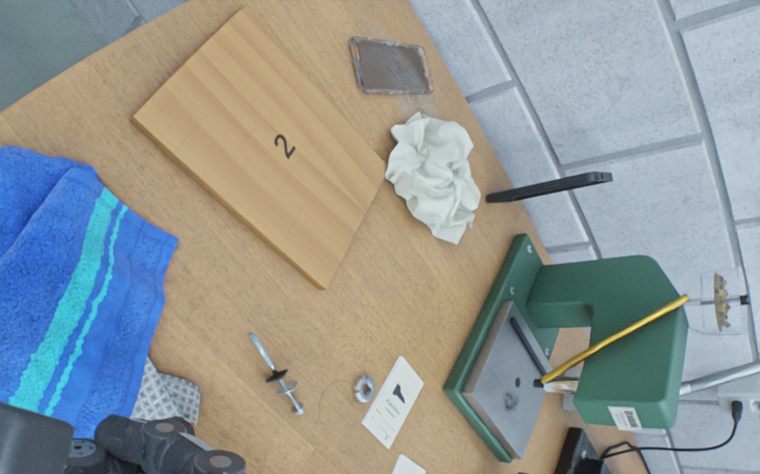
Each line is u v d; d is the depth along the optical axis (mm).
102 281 313
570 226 824
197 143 398
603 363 560
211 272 406
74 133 337
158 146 382
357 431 495
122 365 322
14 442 92
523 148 768
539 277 755
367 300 530
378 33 601
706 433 1004
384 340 540
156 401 337
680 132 618
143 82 381
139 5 967
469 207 659
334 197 499
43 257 275
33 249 270
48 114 324
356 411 498
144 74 382
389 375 537
